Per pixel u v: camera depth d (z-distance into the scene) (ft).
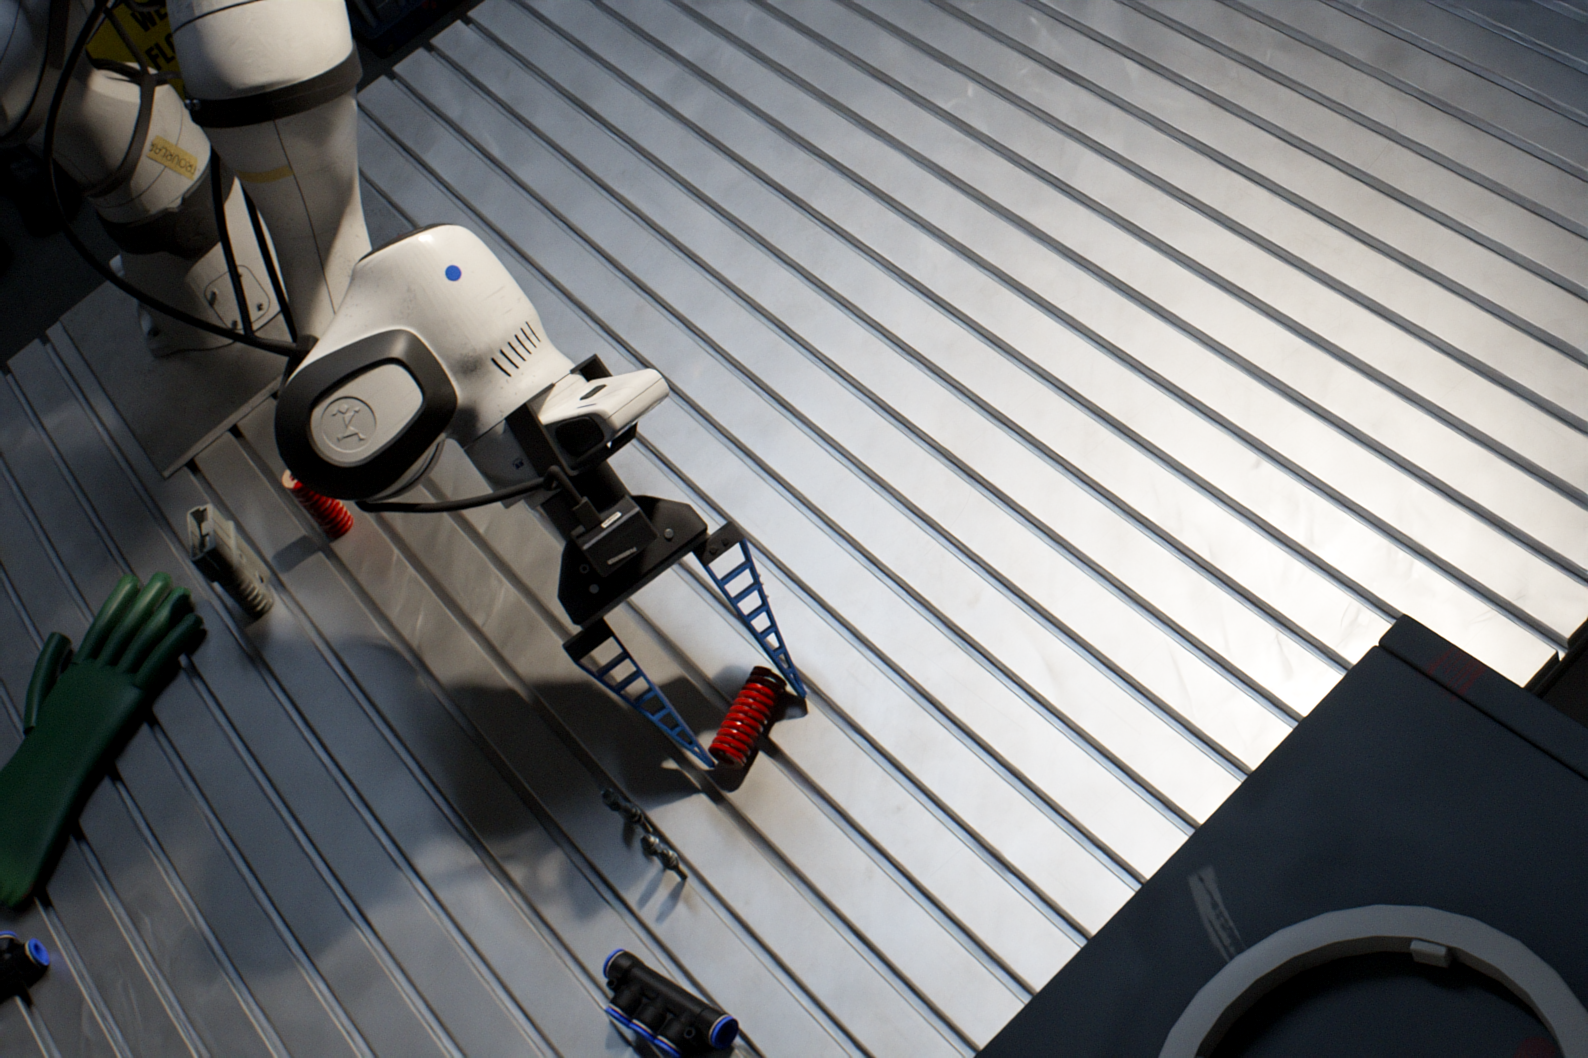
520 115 5.949
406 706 4.479
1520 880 2.151
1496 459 4.412
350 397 3.854
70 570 4.985
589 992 3.919
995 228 5.208
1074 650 4.277
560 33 6.253
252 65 3.841
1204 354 4.780
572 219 5.561
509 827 4.201
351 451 3.849
